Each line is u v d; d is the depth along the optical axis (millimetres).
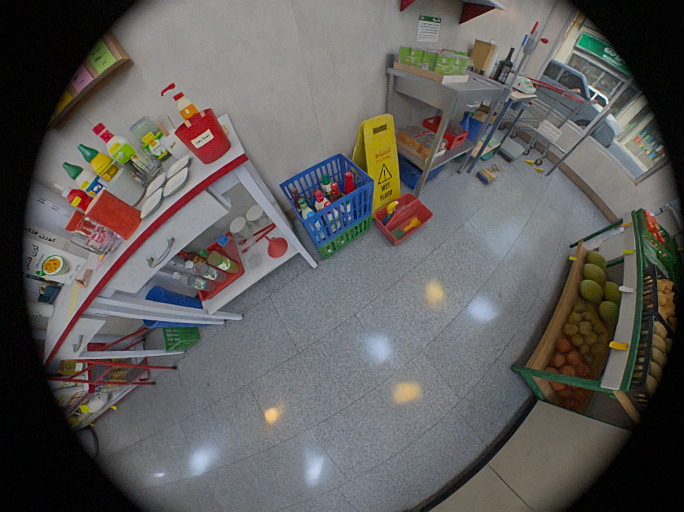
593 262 704
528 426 453
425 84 554
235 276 685
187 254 620
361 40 468
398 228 1087
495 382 688
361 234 1104
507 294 889
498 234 1069
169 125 347
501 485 298
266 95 493
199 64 276
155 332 883
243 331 901
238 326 914
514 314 832
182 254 595
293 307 954
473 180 1302
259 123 568
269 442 627
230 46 287
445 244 1062
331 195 841
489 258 999
